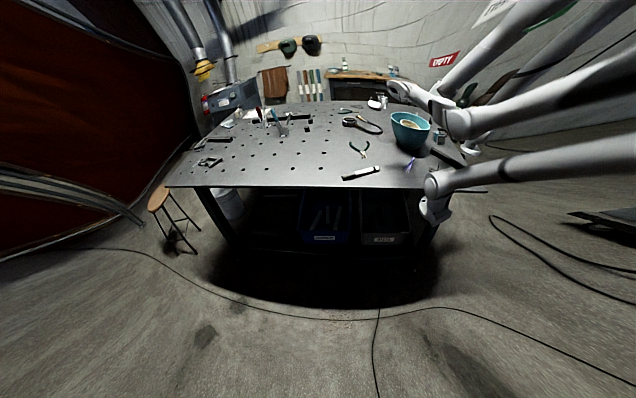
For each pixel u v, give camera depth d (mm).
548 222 1197
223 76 2513
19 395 972
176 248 1554
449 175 365
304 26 1795
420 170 625
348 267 1296
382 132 853
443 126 323
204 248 1548
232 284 1279
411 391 670
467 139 268
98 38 1647
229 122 1246
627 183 1435
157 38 2133
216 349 843
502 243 1085
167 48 2173
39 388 963
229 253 1495
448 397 670
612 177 1491
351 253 1141
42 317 1223
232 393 727
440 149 715
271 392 703
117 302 1157
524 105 197
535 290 903
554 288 917
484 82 1851
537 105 192
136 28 2019
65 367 984
